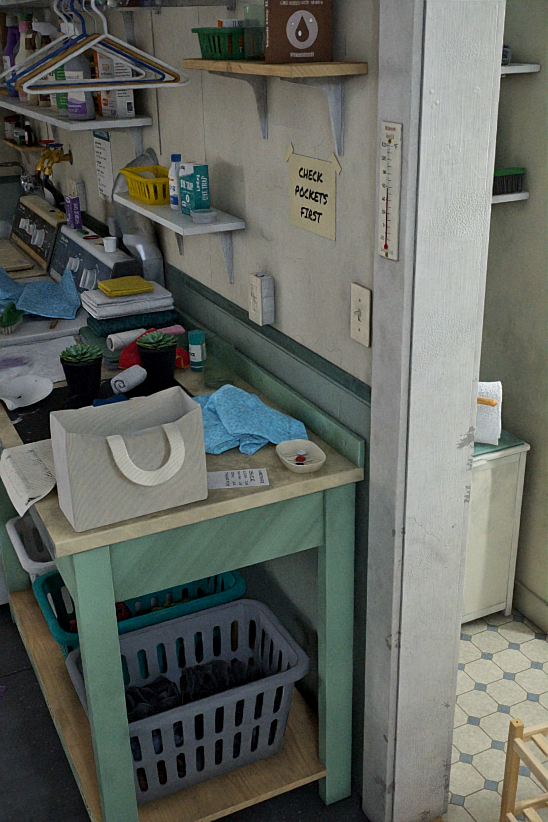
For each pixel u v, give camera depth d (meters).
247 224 2.198
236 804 2.084
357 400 1.872
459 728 2.450
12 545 2.827
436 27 1.446
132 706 2.127
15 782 2.312
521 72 2.377
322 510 1.903
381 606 1.908
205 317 2.582
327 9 1.638
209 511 1.762
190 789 2.127
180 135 2.486
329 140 1.772
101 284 2.616
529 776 2.290
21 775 2.333
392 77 1.509
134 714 2.100
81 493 1.648
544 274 2.533
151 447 1.696
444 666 1.992
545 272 2.528
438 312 1.646
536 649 2.747
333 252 1.843
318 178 1.837
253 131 2.070
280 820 2.183
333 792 2.213
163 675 2.288
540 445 2.687
